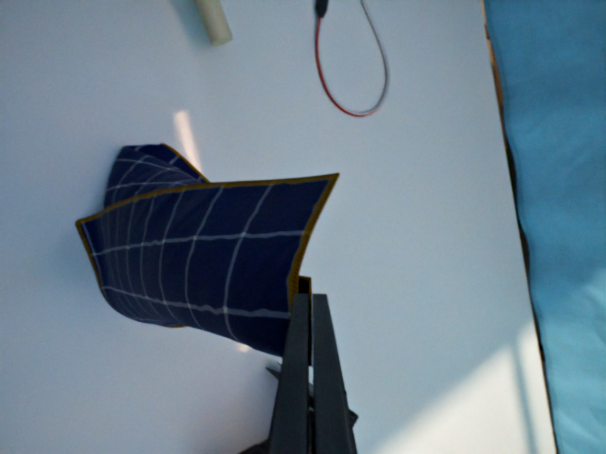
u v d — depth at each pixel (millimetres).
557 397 781
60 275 344
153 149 382
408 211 580
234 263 152
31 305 333
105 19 366
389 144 561
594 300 666
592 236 655
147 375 382
